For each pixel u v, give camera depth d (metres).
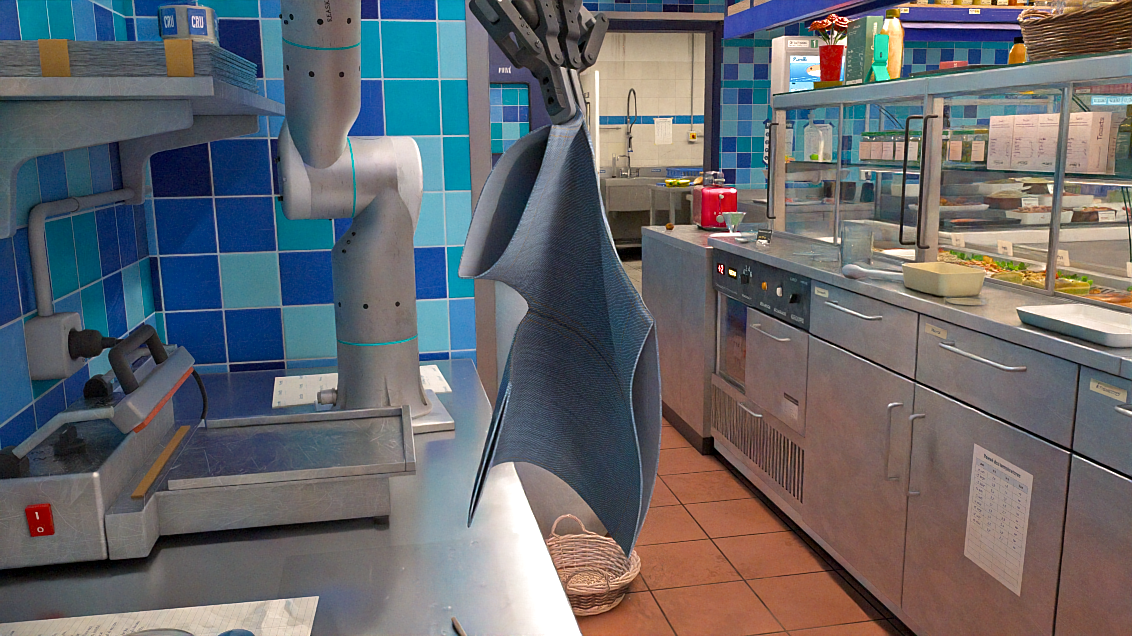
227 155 1.697
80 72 0.961
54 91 0.924
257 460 1.072
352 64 1.229
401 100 1.741
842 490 2.621
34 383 1.134
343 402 1.380
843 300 2.560
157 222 1.695
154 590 0.888
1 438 1.032
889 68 3.017
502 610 0.842
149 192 1.648
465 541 0.988
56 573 0.926
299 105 1.233
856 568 2.562
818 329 2.720
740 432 3.415
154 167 1.676
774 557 2.913
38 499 0.909
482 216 0.660
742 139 6.227
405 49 1.725
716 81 6.104
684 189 8.131
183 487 0.983
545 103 0.667
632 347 0.589
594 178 0.645
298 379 1.669
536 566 0.928
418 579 0.903
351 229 1.353
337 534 1.010
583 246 0.707
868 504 2.479
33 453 0.973
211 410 1.487
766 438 3.181
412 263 1.377
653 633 2.474
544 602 0.855
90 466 0.932
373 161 1.305
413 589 0.883
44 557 0.920
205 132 1.551
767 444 3.169
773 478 3.133
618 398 0.717
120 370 0.984
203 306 1.739
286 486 1.012
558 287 0.722
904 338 2.263
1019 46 3.897
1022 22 2.242
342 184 1.291
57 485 0.910
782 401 3.000
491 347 1.863
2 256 1.059
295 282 1.764
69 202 1.232
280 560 0.948
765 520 3.196
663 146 10.477
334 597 0.870
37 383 1.143
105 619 0.833
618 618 2.554
